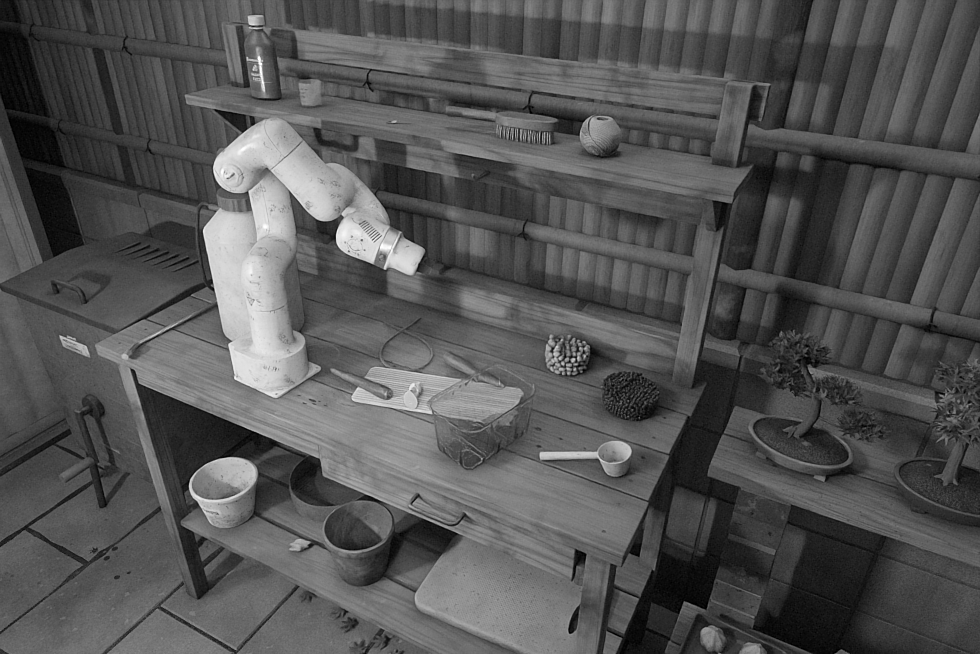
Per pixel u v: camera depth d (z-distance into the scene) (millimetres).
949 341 1441
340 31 1787
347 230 1291
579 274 1779
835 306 1499
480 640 1595
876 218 1397
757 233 1522
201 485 1882
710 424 1759
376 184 1951
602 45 1498
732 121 1211
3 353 2434
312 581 1724
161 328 1659
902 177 1347
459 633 1609
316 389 1463
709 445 1788
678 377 1490
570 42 1525
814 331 1556
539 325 1630
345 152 1660
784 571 1854
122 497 2370
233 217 1481
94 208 2590
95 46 2220
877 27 1256
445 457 1292
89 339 1820
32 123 2554
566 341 1548
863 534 1694
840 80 1320
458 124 1456
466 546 1790
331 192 1258
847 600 1801
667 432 1365
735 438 1413
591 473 1263
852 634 1841
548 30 1535
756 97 1198
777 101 1379
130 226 2535
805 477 1319
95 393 1948
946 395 1245
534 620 1609
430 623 1630
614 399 1385
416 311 1750
